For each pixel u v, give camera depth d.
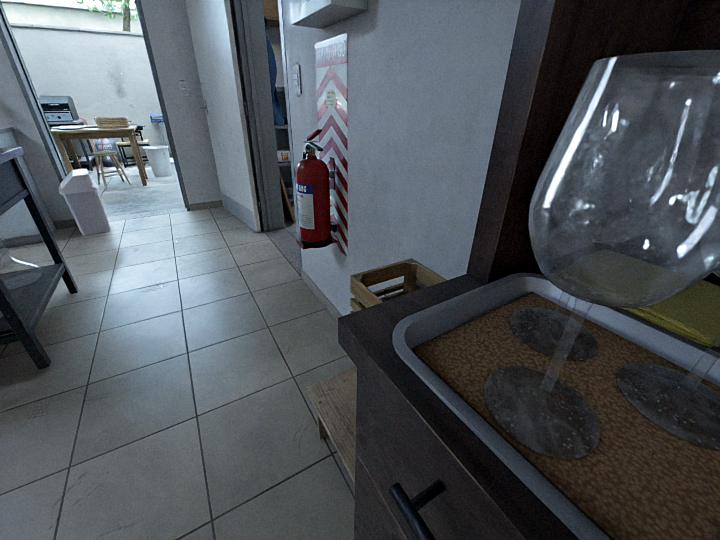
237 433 1.146
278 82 3.334
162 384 1.335
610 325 0.320
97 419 1.179
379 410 0.350
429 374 0.238
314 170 1.262
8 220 2.405
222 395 1.293
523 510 0.177
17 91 2.396
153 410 1.221
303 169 1.264
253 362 1.460
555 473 0.190
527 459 0.198
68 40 4.856
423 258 0.969
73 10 7.378
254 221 2.841
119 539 0.854
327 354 1.517
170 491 0.967
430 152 0.840
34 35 4.650
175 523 0.893
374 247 1.214
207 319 1.738
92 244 2.591
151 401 1.258
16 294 1.533
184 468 1.030
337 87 1.177
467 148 0.733
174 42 2.764
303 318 1.764
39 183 2.685
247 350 1.530
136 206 3.523
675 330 0.317
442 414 0.232
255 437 1.134
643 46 0.361
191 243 2.645
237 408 1.240
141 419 1.185
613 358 0.278
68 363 1.425
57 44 4.813
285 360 1.478
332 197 1.437
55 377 1.350
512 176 0.335
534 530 0.168
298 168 1.280
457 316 0.326
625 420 0.223
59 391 1.286
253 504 0.943
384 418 0.343
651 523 0.166
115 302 1.862
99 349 1.510
